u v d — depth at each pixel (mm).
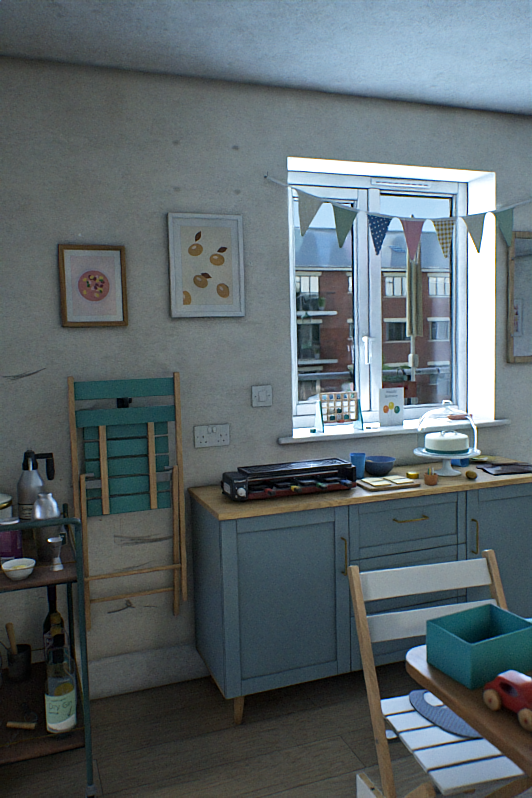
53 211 2442
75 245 2457
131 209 2538
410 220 2938
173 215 2575
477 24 2196
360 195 3107
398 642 2584
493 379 3188
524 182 3163
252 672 2378
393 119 2898
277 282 2765
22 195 2401
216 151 2637
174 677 2715
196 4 2019
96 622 2605
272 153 2718
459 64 2523
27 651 2340
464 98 2893
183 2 2005
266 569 2368
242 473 2479
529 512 2765
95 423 2462
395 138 2908
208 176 2633
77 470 2440
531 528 2774
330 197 3057
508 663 1250
